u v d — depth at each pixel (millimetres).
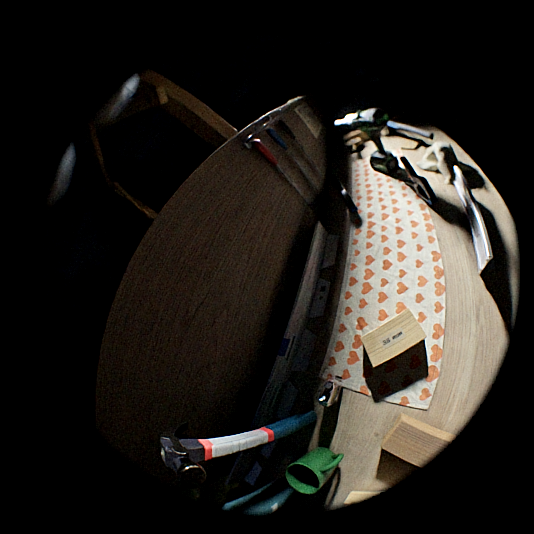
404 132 428
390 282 303
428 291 228
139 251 198
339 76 3755
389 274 312
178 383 226
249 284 363
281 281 440
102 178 529
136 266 195
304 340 391
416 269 266
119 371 149
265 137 400
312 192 579
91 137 212
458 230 203
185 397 229
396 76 1975
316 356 348
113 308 162
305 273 410
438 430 81
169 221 235
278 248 433
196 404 242
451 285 193
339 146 794
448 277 203
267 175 406
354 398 235
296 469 156
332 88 4627
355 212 471
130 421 130
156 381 196
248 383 346
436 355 166
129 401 145
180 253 253
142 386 173
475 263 157
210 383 275
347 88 3309
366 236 403
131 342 177
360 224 436
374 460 121
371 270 351
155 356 205
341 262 430
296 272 488
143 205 1035
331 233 510
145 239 205
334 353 320
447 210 235
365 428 180
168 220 233
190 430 214
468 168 171
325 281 437
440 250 233
